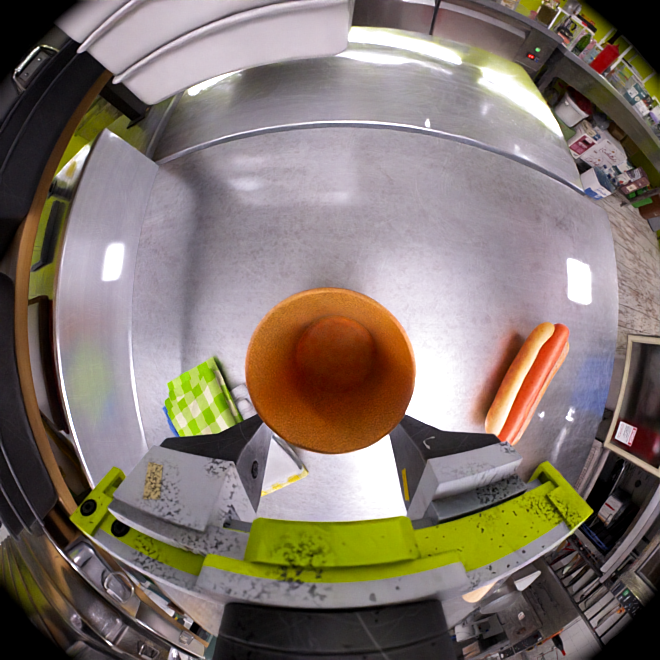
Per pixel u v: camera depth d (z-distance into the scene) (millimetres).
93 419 140
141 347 202
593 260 145
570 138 545
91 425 135
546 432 166
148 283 196
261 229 180
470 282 167
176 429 196
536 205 152
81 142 577
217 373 186
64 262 103
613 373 632
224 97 170
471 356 172
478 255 165
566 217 147
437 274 170
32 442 79
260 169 177
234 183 180
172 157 186
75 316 124
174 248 190
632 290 763
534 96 123
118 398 180
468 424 175
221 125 173
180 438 72
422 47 136
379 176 168
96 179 110
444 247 168
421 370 176
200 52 69
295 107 165
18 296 79
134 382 208
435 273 170
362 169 169
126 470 170
